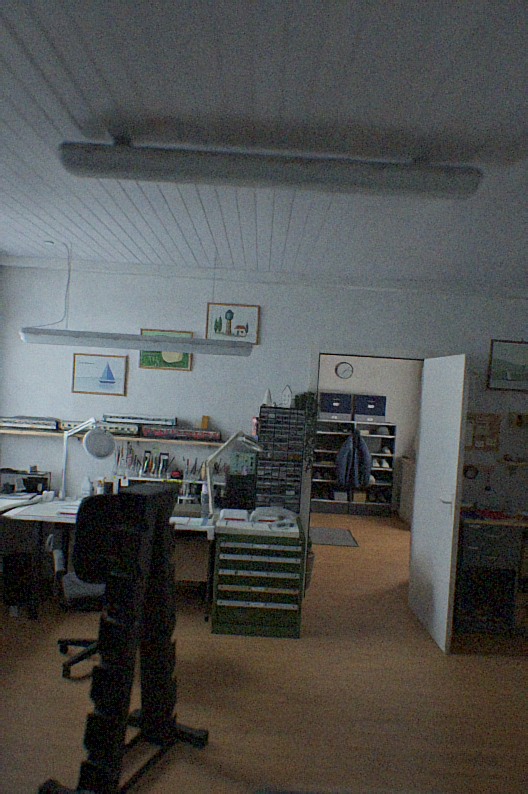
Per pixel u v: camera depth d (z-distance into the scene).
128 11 1.501
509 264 4.030
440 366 4.526
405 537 7.355
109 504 3.363
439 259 4.010
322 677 3.655
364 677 3.689
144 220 3.486
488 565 4.423
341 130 2.111
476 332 4.940
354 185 2.286
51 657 3.695
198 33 1.577
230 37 1.586
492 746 3.040
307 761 2.824
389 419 8.759
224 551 4.199
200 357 4.941
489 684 3.699
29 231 3.939
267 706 3.286
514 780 2.778
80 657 3.515
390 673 3.762
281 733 3.039
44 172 2.753
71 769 2.662
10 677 3.425
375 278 4.826
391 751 2.944
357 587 5.371
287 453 4.791
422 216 3.070
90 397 4.947
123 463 4.847
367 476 8.283
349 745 2.972
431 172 2.249
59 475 4.960
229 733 3.011
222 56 1.681
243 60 1.695
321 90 1.838
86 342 4.163
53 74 1.842
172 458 4.958
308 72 1.737
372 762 2.847
